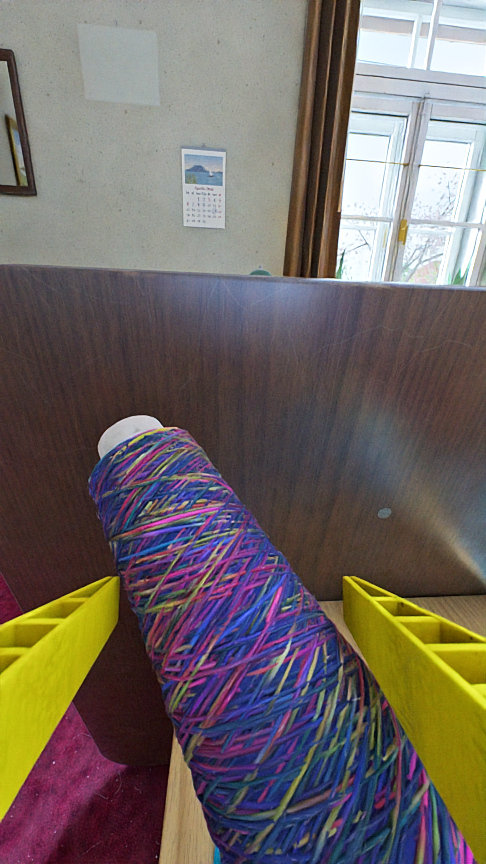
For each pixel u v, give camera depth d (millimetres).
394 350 209
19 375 200
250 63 1475
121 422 119
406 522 297
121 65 1443
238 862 62
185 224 1672
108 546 286
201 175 1603
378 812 61
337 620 330
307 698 70
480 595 368
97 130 1516
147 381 208
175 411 221
